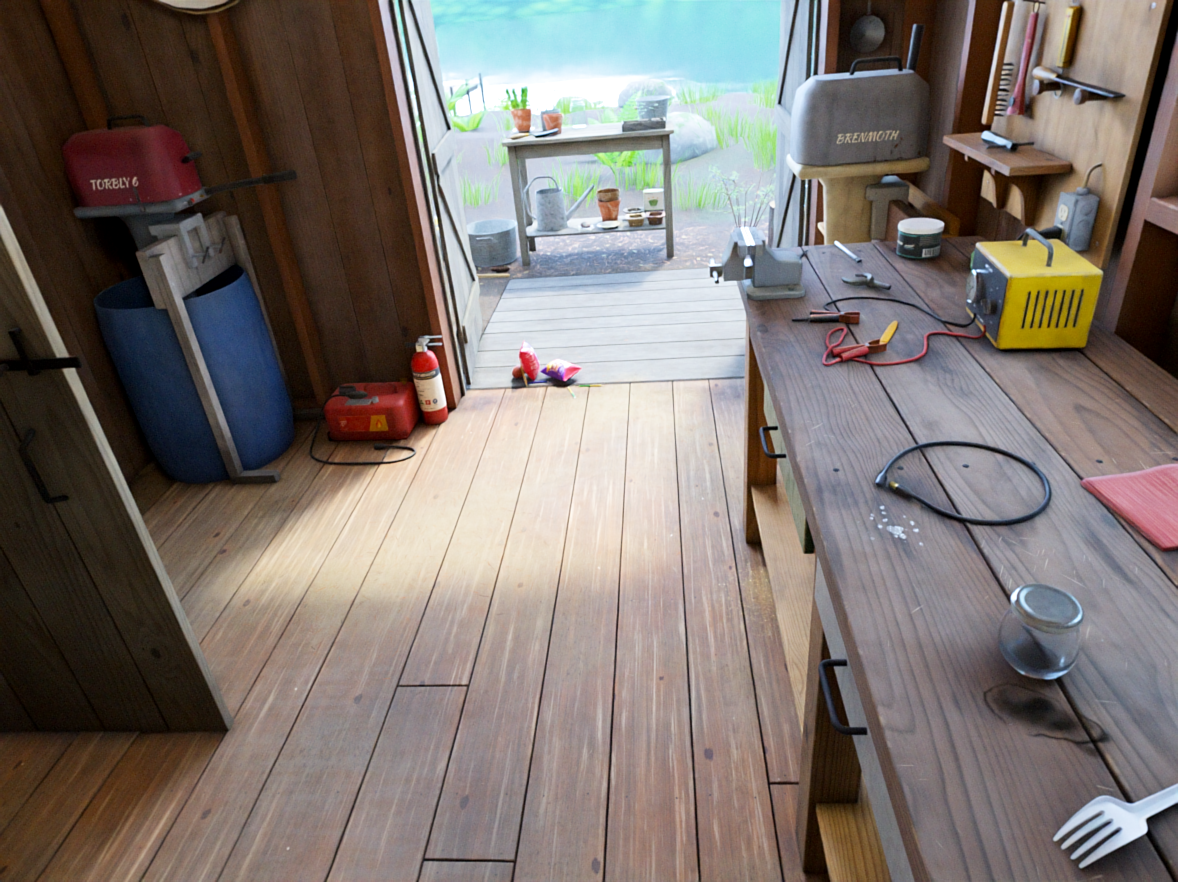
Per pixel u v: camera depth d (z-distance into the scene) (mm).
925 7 2496
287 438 3134
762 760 1709
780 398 1306
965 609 844
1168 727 696
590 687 1930
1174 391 1219
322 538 2582
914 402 1256
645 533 2462
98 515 1577
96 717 1895
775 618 2087
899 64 2183
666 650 2018
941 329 1500
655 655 2005
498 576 2336
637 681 1934
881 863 1276
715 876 1494
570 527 2523
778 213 3632
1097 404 1203
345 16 2701
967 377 1317
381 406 3058
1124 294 1392
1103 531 939
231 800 1730
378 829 1639
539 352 3810
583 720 1843
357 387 3217
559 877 1517
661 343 3785
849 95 2139
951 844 620
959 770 676
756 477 2255
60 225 2722
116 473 1539
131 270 3077
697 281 4544
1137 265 1366
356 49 2751
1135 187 1492
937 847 618
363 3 2677
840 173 2230
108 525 1589
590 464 2854
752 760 1711
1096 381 1268
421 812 1666
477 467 2918
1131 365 1307
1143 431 1126
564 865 1538
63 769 1842
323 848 1611
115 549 1620
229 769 1803
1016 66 1744
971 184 2202
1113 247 1572
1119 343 1384
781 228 3475
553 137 4679
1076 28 1482
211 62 2804
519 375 3536
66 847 1661
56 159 2716
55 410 1458
